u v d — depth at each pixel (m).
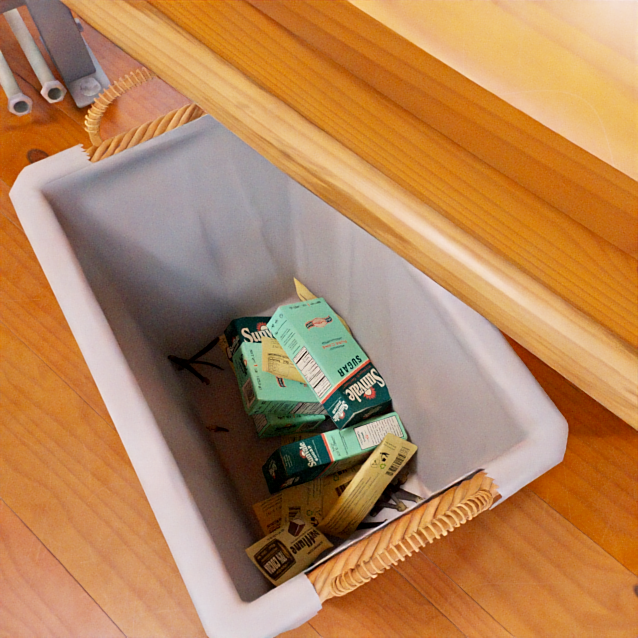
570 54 0.385
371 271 0.922
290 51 0.589
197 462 0.864
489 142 0.427
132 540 1.090
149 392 0.833
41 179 0.850
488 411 0.792
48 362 1.215
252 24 0.601
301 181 0.648
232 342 1.126
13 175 1.376
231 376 1.169
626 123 0.374
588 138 0.380
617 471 1.111
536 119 0.389
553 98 0.387
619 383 0.539
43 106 1.443
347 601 1.045
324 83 0.585
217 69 0.667
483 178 0.527
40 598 1.062
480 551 1.068
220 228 1.031
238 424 1.130
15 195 0.838
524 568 1.057
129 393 0.734
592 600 1.038
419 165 0.570
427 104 0.442
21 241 1.315
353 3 0.428
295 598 0.648
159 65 0.697
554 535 1.075
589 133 0.380
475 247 0.582
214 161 0.947
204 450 0.987
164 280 1.048
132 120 1.424
